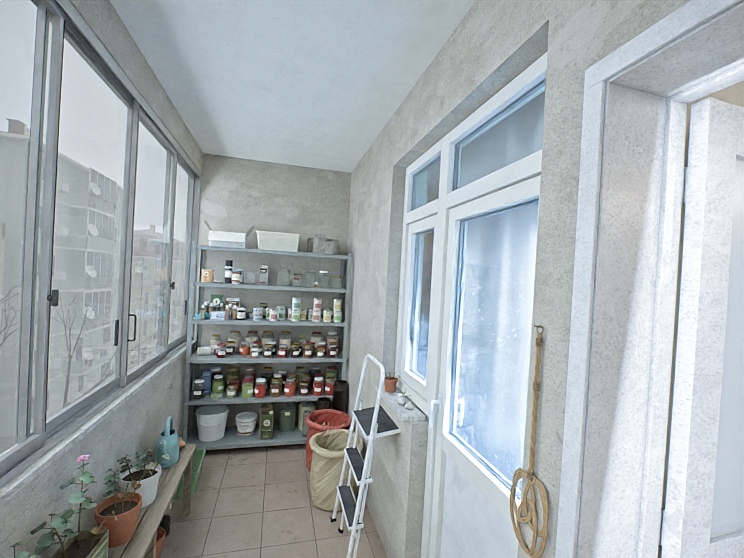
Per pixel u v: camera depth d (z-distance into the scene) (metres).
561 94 0.933
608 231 0.806
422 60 1.794
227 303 3.348
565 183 0.906
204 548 2.062
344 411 3.269
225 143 3.109
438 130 1.764
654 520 0.869
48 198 1.222
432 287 1.914
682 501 0.834
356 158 3.321
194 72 2.011
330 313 3.376
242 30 1.640
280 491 2.655
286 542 2.147
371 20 1.534
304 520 2.352
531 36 1.064
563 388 0.879
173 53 1.841
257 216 3.542
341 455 2.406
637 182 0.825
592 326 0.807
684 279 0.856
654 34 0.686
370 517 2.419
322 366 3.755
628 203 0.820
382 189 2.570
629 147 0.816
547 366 0.934
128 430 1.938
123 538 1.493
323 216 3.718
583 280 0.823
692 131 0.853
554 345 0.915
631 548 0.850
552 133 0.958
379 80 1.997
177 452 2.171
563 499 0.845
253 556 2.025
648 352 0.848
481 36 1.339
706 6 0.600
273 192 3.577
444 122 1.672
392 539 2.003
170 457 2.112
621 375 0.827
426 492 1.814
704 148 0.827
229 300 3.378
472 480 1.444
